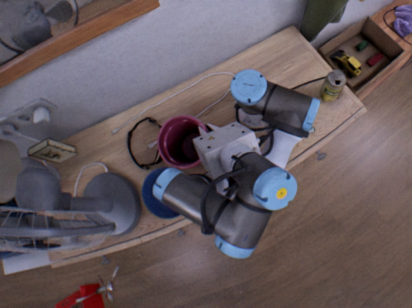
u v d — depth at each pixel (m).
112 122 0.613
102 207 0.379
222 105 0.687
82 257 0.293
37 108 0.414
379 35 1.211
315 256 0.838
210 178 0.348
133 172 0.517
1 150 0.279
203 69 0.778
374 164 1.199
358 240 0.887
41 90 0.407
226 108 0.681
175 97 0.695
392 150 1.249
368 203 1.038
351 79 1.148
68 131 0.550
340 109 0.680
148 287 0.609
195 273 0.730
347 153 1.259
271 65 0.786
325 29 1.166
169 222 0.433
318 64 0.789
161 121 0.637
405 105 1.451
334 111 0.676
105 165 0.514
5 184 0.238
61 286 0.430
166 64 0.647
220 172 0.358
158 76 0.660
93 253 0.313
